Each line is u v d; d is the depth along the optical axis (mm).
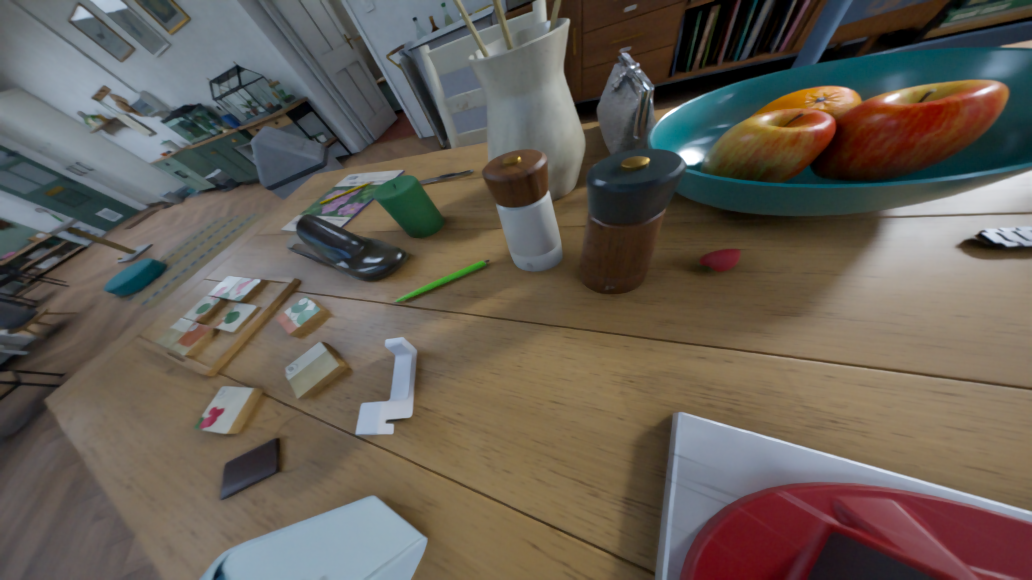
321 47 2707
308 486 235
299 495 233
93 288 3244
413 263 393
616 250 197
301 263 503
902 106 183
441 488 203
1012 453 135
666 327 225
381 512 185
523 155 203
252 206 3328
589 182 161
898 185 162
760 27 1353
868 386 166
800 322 198
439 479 207
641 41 1486
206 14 2311
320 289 427
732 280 233
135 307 2438
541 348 249
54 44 3026
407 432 238
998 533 110
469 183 495
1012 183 212
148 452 321
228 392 325
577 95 1815
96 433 375
